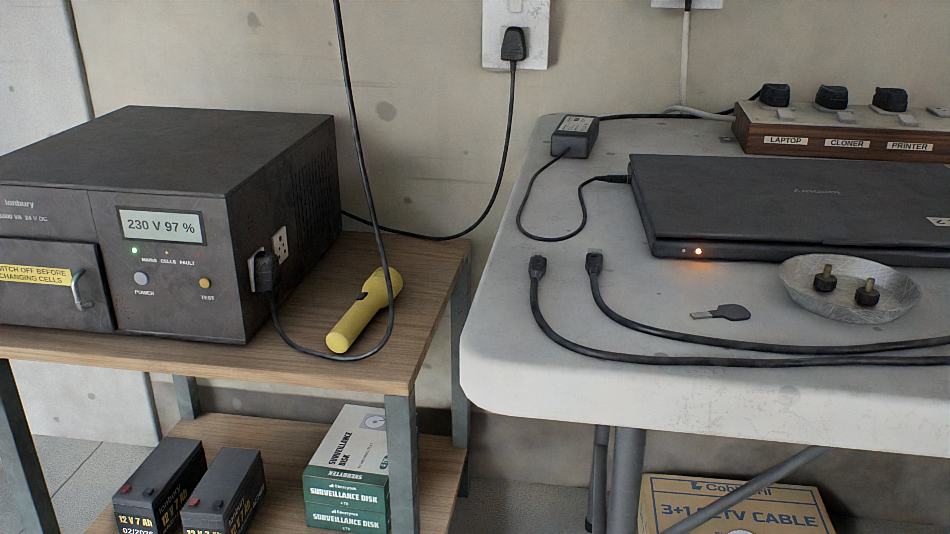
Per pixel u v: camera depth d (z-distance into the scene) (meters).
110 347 0.927
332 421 1.489
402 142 1.227
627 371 0.486
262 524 1.214
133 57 1.232
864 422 0.471
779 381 0.478
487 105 1.181
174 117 1.143
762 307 0.567
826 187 0.737
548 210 0.747
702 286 0.598
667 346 0.515
